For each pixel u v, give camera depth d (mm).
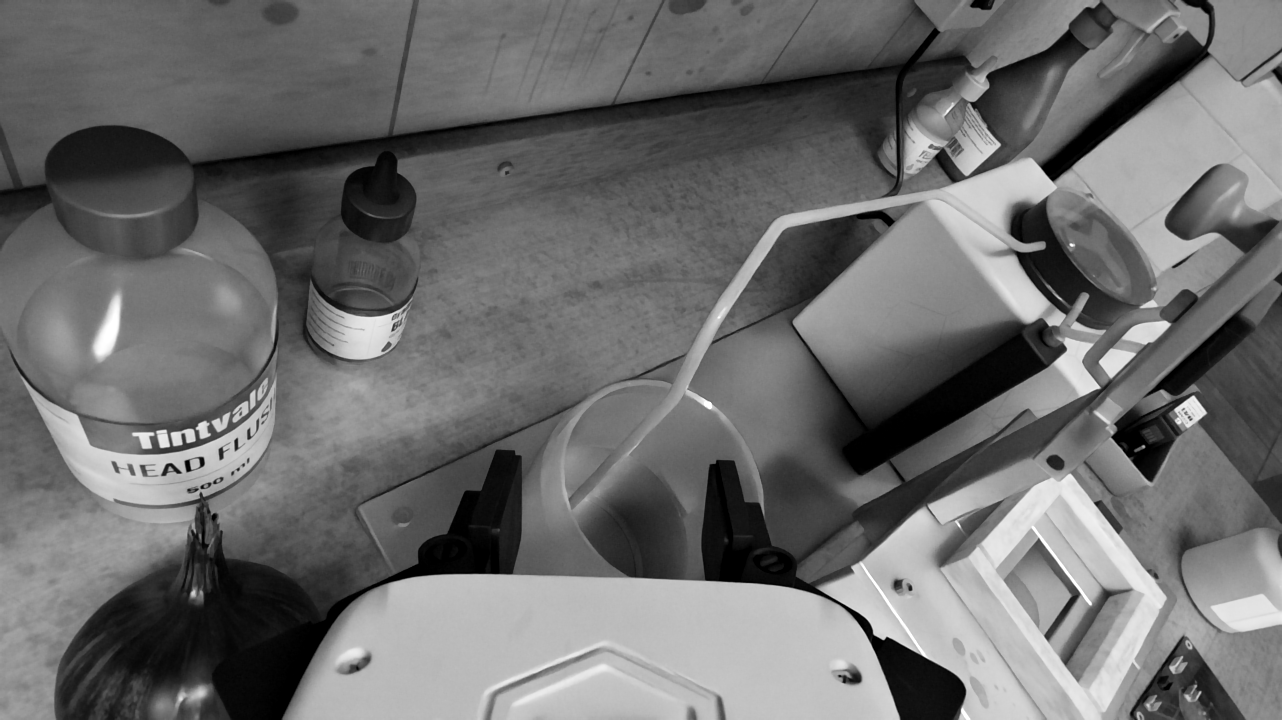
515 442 381
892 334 461
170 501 279
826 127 686
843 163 678
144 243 189
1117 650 285
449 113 386
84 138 184
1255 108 1390
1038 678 269
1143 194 1568
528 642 123
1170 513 634
